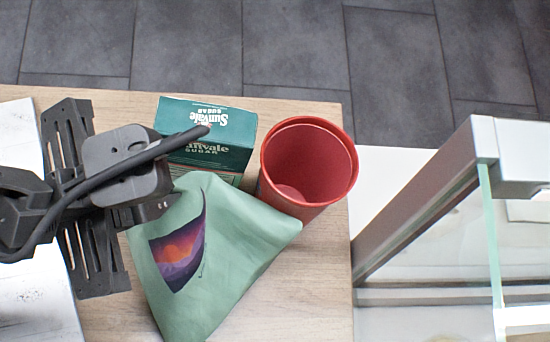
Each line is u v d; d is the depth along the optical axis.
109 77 1.883
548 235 0.948
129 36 1.944
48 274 0.718
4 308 0.696
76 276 0.512
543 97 2.029
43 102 0.814
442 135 1.926
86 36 1.929
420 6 2.113
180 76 1.908
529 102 2.013
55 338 0.690
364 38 2.033
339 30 2.034
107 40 1.931
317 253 0.775
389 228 0.667
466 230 0.937
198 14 2.001
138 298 0.731
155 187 0.425
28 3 1.956
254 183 0.802
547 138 0.503
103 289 0.491
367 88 1.961
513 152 0.494
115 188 0.433
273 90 1.922
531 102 2.014
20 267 0.717
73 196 0.434
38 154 0.773
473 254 0.923
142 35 1.950
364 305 0.928
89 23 1.948
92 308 0.721
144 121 0.819
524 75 2.054
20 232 0.447
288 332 0.733
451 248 0.924
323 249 0.777
